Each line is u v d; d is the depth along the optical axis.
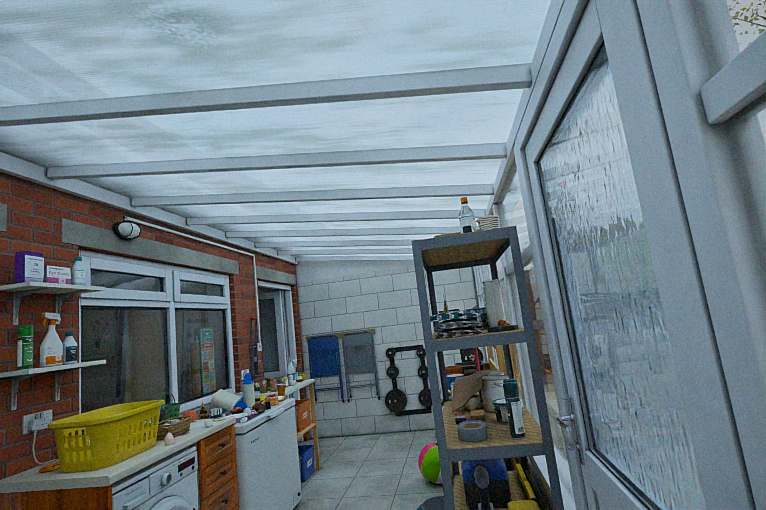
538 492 2.030
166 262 3.186
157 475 2.008
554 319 1.470
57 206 2.328
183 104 1.445
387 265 5.623
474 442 1.610
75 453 1.978
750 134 0.512
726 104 0.483
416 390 5.340
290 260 5.567
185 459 2.218
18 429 1.964
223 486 2.499
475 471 1.823
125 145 6.358
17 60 4.834
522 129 1.474
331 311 5.663
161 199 2.781
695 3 0.544
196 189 2.643
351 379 5.494
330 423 5.463
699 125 0.524
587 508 1.375
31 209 2.175
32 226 2.168
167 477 2.037
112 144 2.474
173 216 3.252
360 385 5.436
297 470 3.439
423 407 5.298
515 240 1.628
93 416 2.123
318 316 5.683
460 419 1.919
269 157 2.028
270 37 1.170
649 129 0.630
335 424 5.451
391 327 5.500
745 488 0.526
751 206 0.501
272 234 3.908
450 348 1.615
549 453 1.507
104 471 1.794
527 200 1.556
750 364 0.489
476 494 1.935
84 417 2.071
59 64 5.050
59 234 2.319
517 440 1.573
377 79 1.338
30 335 1.933
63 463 1.848
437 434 1.579
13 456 1.926
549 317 1.475
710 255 0.535
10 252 2.044
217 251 3.899
